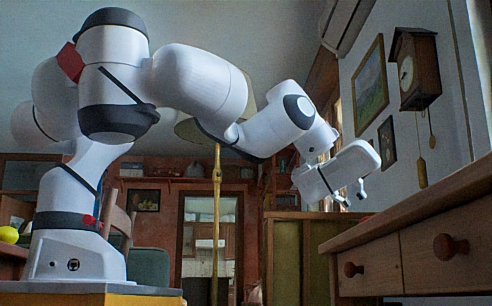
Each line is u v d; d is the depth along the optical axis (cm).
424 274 61.8
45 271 86.5
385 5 256.3
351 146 102.4
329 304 219.4
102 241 92.3
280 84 104.6
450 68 181.7
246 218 704.2
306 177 109.3
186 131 225.7
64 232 89.7
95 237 91.9
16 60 438.2
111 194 125.3
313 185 109.1
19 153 712.4
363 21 291.1
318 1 352.0
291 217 218.2
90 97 69.1
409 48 198.1
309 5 356.7
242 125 101.2
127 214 157.5
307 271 217.1
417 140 211.1
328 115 419.0
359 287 90.2
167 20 376.0
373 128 272.0
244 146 98.4
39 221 90.7
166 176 689.9
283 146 100.3
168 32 392.7
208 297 595.7
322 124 105.2
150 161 722.3
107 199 124.8
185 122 224.6
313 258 220.4
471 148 158.0
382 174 255.5
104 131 68.9
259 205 689.8
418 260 63.8
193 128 229.2
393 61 215.0
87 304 68.2
